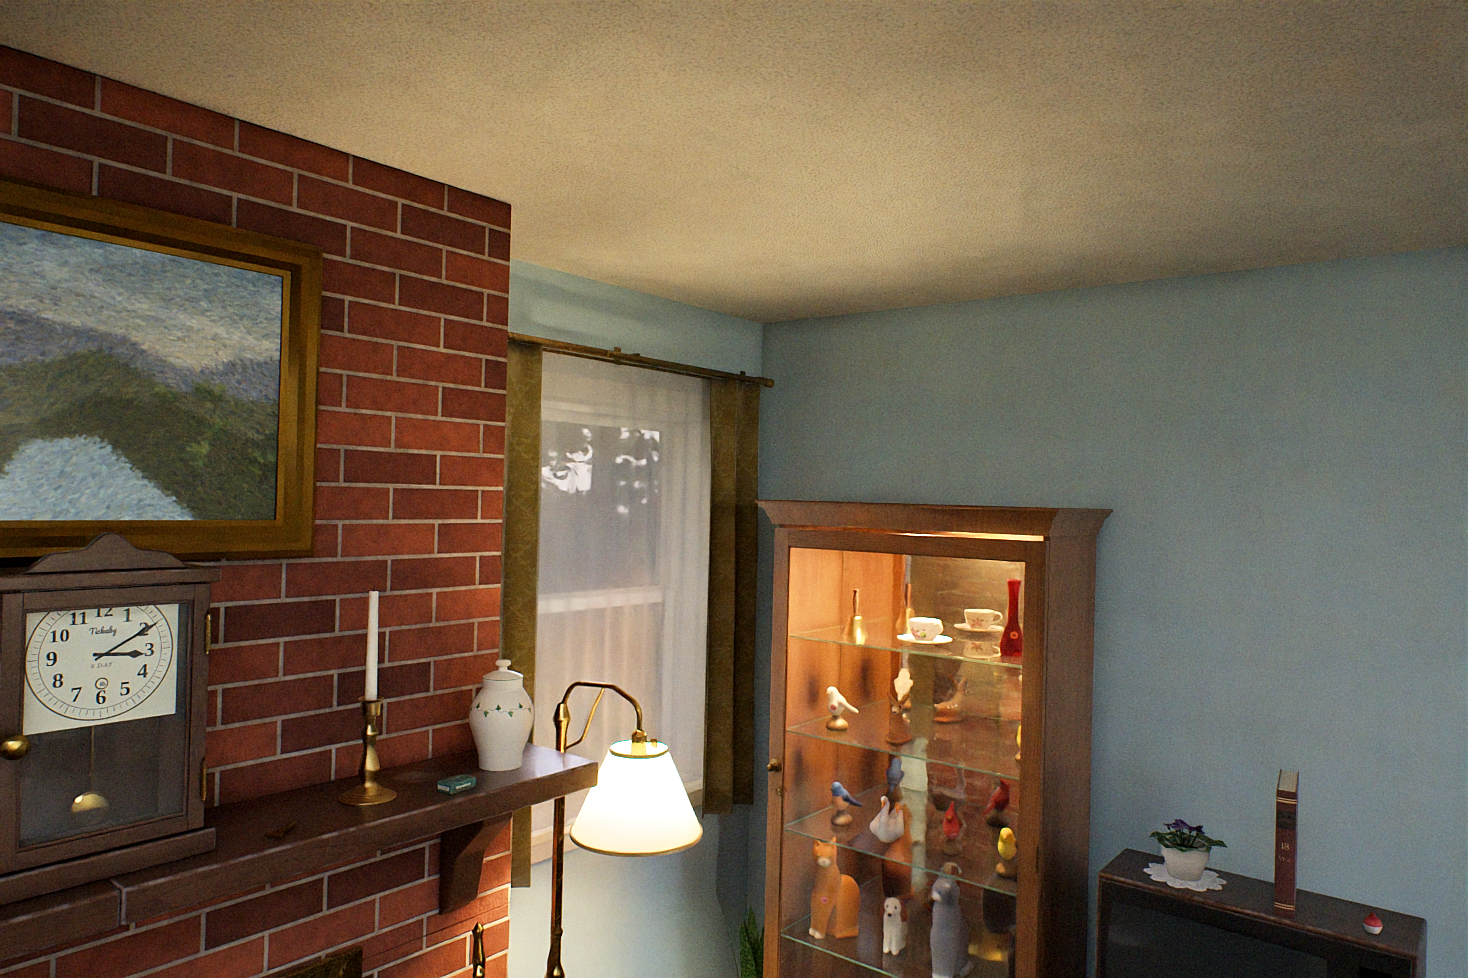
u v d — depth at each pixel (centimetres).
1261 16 120.1
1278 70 134.7
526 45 133.2
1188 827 218.0
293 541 167.6
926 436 300.5
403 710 188.5
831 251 239.4
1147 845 257.8
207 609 140.3
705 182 189.3
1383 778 226.0
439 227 193.0
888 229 218.7
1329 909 202.5
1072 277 259.9
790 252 241.4
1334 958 190.9
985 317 289.4
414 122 162.3
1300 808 236.2
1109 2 117.7
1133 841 260.0
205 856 139.1
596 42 131.8
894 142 165.6
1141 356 261.5
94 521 145.2
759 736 337.7
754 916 323.8
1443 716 219.2
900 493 305.7
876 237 225.6
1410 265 224.9
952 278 264.8
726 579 312.3
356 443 179.9
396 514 186.6
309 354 169.0
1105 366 267.3
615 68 139.7
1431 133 155.5
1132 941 213.6
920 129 159.5
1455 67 132.4
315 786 172.9
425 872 186.0
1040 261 243.8
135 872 132.8
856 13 122.0
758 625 339.0
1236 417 246.8
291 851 144.8
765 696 336.5
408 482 188.5
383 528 184.5
